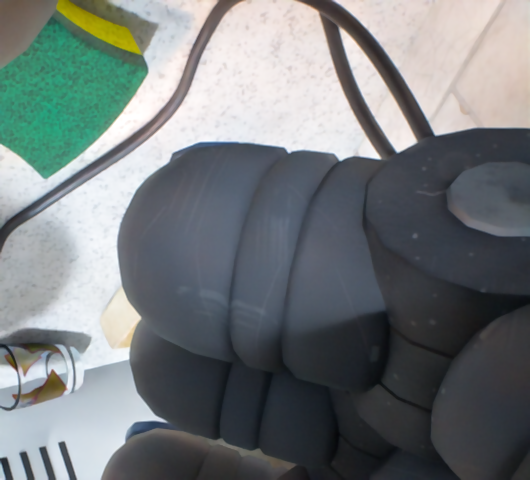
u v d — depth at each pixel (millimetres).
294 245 54
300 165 57
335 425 77
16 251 397
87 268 436
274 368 61
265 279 54
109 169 365
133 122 342
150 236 58
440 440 51
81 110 289
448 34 338
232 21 310
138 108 335
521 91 308
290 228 53
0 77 262
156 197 58
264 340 57
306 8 318
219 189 56
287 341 56
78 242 410
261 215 54
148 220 58
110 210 394
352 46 349
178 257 57
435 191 51
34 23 163
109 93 286
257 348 59
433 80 354
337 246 52
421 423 57
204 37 304
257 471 98
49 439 562
